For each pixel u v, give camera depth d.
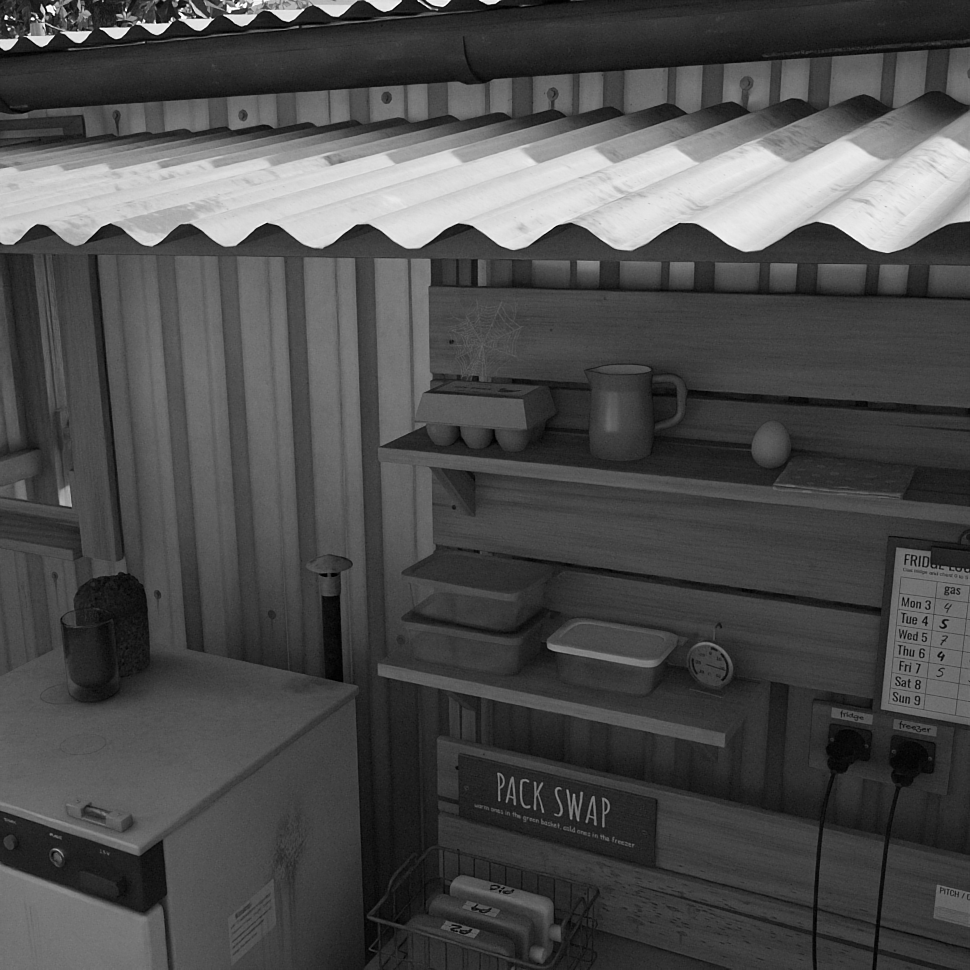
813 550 1.617
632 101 1.707
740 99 1.635
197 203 1.128
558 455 1.653
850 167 1.058
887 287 1.580
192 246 1.173
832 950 1.750
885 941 1.706
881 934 1.706
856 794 1.774
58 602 2.570
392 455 1.736
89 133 2.183
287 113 1.979
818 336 1.545
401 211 0.970
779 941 1.789
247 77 1.766
